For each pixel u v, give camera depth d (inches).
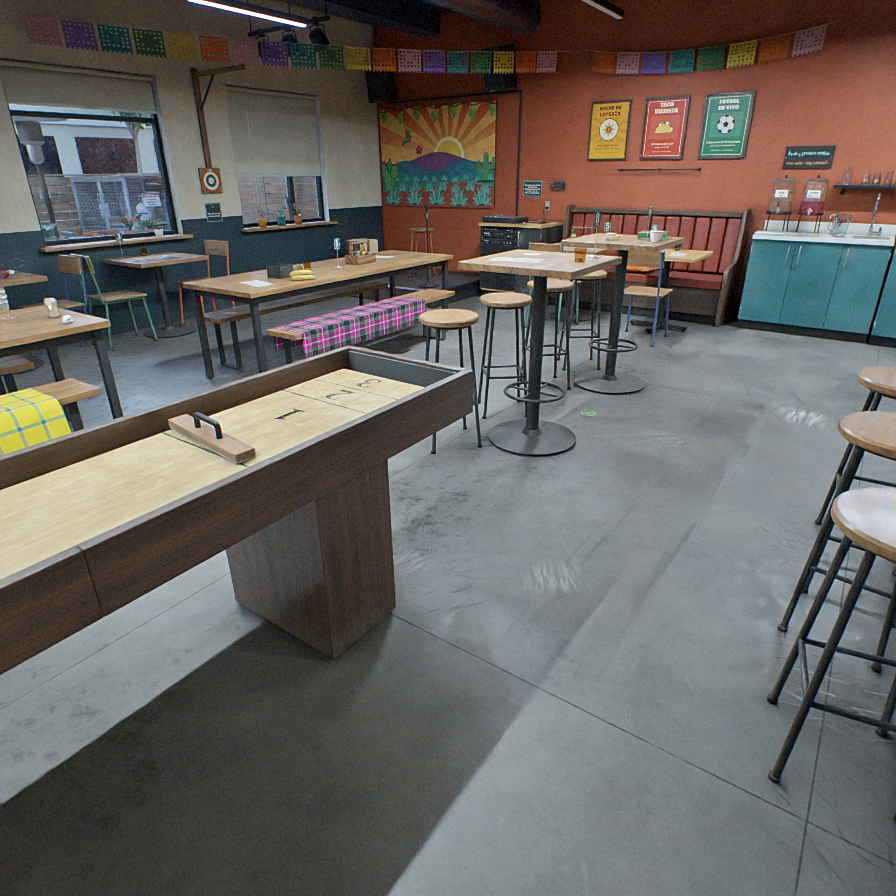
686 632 81.64
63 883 52.95
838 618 53.77
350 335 180.75
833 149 218.40
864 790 60.35
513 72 271.12
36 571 41.99
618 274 164.13
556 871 53.70
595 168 270.50
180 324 254.33
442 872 53.72
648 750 64.97
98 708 70.66
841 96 212.28
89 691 73.02
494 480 122.63
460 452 135.06
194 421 66.82
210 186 257.38
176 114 239.03
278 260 296.58
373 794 60.63
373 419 68.64
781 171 230.38
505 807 59.26
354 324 181.29
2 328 123.23
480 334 233.65
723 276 233.85
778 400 163.94
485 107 289.80
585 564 96.08
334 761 64.10
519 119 282.26
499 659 77.45
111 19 212.25
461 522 107.99
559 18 257.47
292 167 293.03
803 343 218.06
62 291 220.34
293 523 71.01
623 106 254.51
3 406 114.07
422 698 71.78
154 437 67.81
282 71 273.45
